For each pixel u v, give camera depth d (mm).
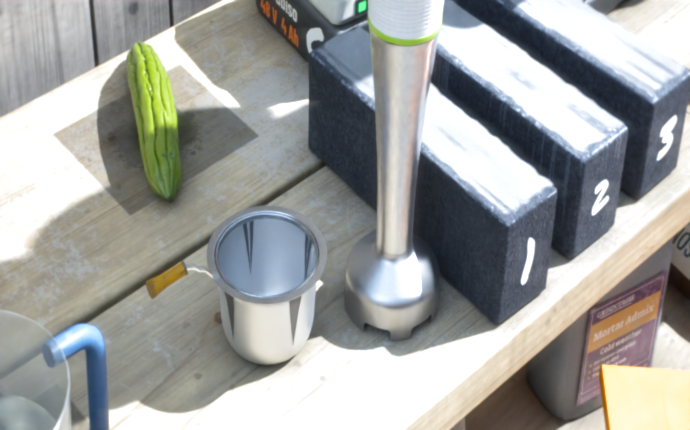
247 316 936
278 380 960
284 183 1114
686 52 1257
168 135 1091
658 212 1100
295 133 1158
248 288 1008
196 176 1114
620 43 1109
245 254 994
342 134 1089
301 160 1133
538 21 1131
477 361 979
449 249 1017
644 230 1091
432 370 971
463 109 1096
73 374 959
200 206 1088
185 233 1066
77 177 1110
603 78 1087
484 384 994
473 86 1076
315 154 1139
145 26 1287
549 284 1036
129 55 1182
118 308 1006
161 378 959
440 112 1039
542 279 1017
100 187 1102
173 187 1074
